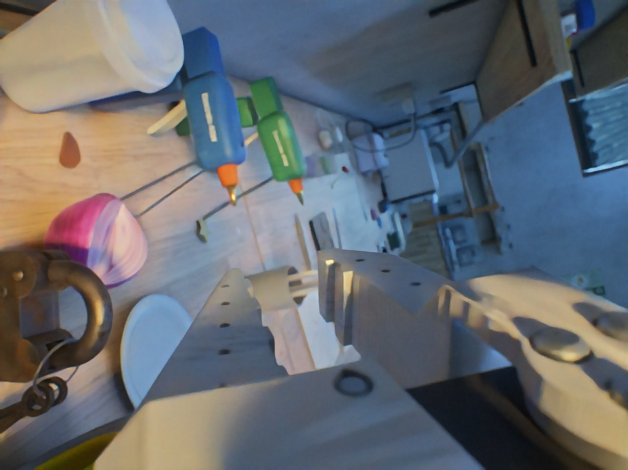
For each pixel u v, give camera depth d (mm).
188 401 53
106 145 466
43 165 388
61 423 347
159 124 437
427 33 903
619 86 4841
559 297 67
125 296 441
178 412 51
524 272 75
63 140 412
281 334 744
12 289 256
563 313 63
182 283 530
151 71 348
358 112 1752
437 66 1273
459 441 52
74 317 381
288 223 893
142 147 521
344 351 1011
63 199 399
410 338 85
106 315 251
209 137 409
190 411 52
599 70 1494
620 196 4922
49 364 259
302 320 826
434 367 77
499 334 61
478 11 850
